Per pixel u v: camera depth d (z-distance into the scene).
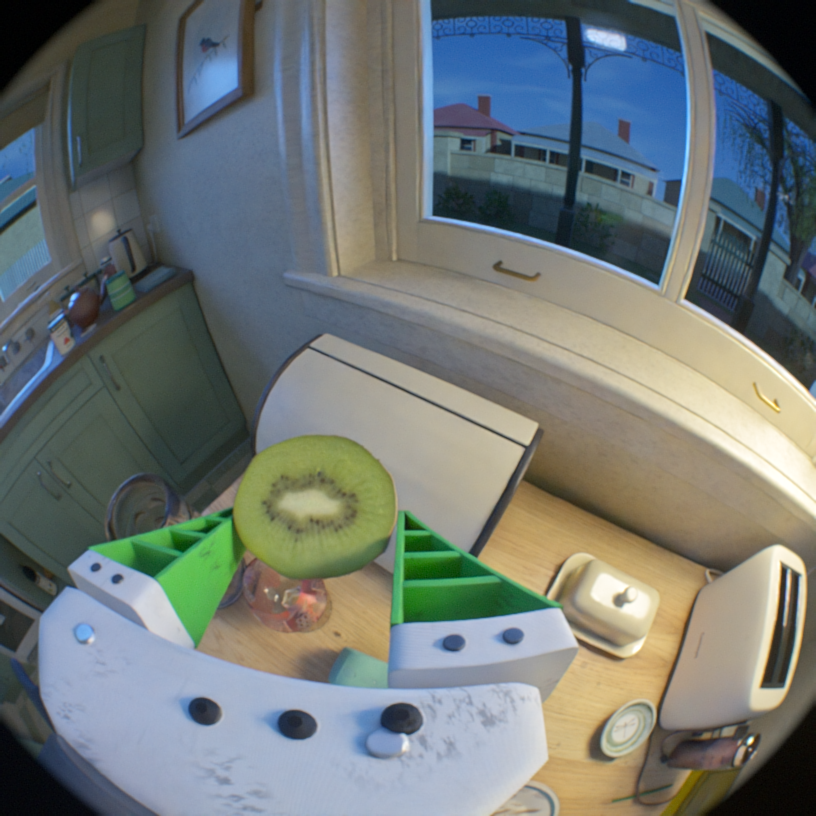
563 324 0.393
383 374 0.428
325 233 0.446
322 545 0.097
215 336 1.040
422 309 0.415
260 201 0.493
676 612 0.291
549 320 0.399
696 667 0.172
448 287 0.461
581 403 0.369
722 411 0.273
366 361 0.448
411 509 0.343
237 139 0.411
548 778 0.152
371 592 0.383
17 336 0.558
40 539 0.522
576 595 0.313
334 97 0.295
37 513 0.519
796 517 0.163
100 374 0.706
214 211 0.593
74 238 0.662
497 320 0.394
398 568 0.077
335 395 0.418
